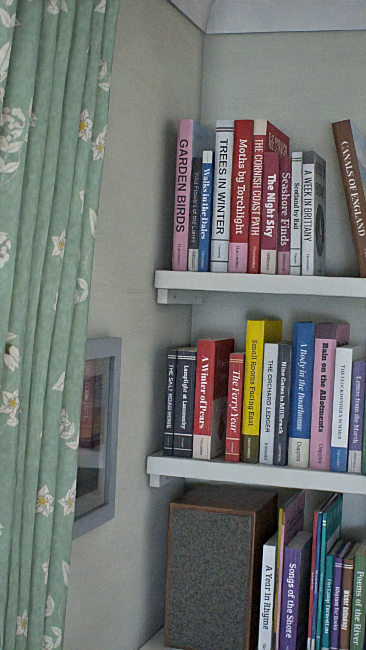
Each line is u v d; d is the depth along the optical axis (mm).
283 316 1896
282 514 1674
